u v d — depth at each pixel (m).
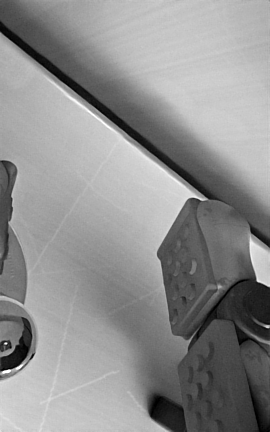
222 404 0.096
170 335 0.222
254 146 0.186
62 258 0.198
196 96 0.175
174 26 0.147
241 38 0.138
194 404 0.105
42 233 0.194
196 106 0.181
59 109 0.194
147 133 0.222
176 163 0.235
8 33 0.203
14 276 0.181
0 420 0.193
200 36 0.146
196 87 0.170
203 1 0.132
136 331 0.215
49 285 0.197
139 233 0.212
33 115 0.190
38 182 0.192
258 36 0.134
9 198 0.105
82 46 0.183
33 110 0.189
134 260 0.212
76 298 0.202
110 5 0.154
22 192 0.190
